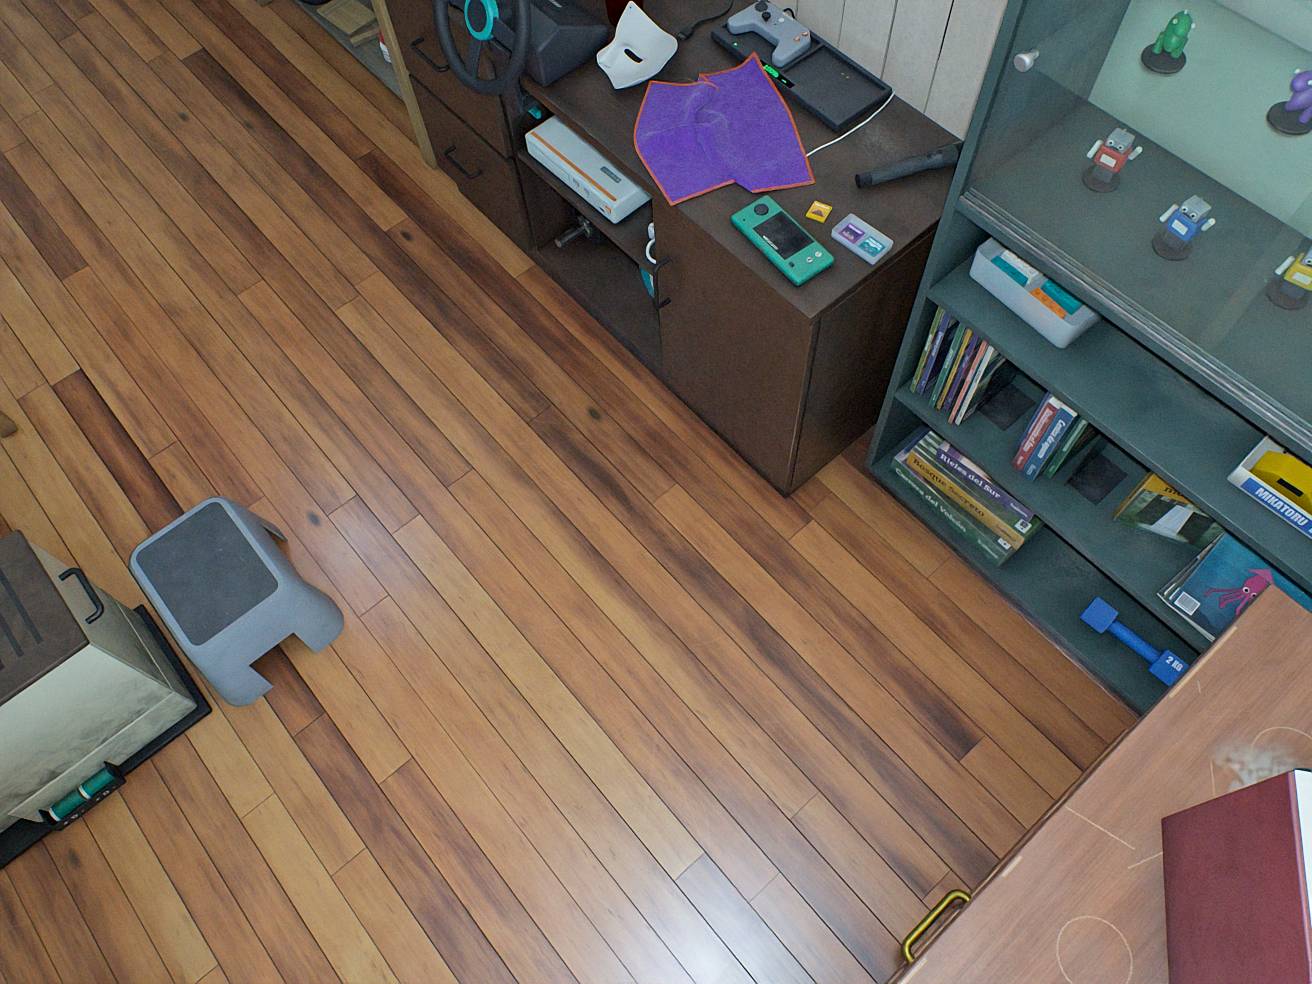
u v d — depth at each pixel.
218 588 1.905
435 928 1.812
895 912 1.792
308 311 2.488
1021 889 0.995
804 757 1.926
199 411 2.362
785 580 2.098
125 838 1.910
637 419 2.299
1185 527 1.621
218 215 2.652
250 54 2.946
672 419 2.295
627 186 1.997
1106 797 1.033
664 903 1.815
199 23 3.021
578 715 1.983
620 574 2.121
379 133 2.770
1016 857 1.010
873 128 1.711
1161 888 0.991
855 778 1.903
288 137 2.778
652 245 1.998
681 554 2.136
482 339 2.425
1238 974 0.828
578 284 2.367
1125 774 1.043
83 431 2.349
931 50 1.683
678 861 1.847
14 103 2.889
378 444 2.298
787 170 1.666
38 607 1.658
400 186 2.673
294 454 2.295
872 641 2.028
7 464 2.315
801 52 1.778
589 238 2.413
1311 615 1.114
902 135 1.700
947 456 1.935
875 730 1.944
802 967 1.759
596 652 2.042
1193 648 1.894
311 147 2.756
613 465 2.247
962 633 2.028
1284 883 0.780
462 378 2.374
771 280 1.567
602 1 1.896
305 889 1.853
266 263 2.567
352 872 1.863
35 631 1.638
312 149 2.752
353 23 2.705
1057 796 1.872
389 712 2.002
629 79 1.786
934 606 2.057
